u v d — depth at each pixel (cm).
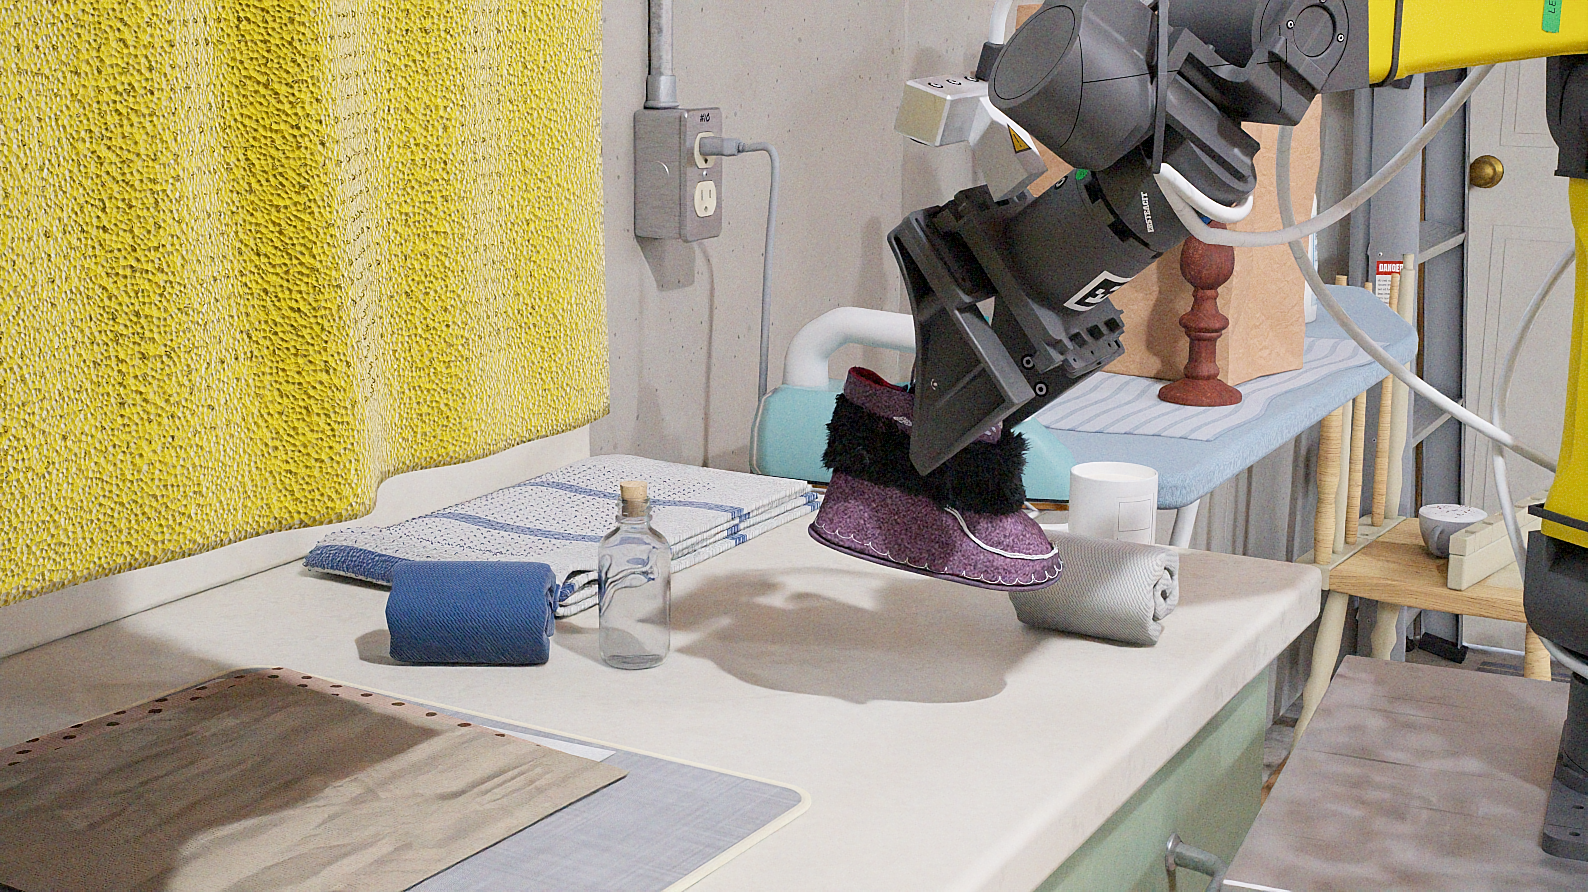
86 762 96.6
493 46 79.5
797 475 162.9
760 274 187.4
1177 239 93.6
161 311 65.3
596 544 129.9
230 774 95.3
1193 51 89.8
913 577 131.5
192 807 91.4
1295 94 90.6
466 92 77.3
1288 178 106.7
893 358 214.1
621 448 170.1
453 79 76.6
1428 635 407.2
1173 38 89.7
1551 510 110.2
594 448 166.6
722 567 133.4
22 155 60.4
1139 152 91.7
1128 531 131.1
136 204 64.1
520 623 111.4
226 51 67.3
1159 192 91.4
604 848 88.5
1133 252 93.7
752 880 86.1
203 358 67.0
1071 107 88.0
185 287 65.8
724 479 148.0
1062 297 95.8
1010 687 110.6
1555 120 107.2
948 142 95.7
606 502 142.0
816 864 87.7
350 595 126.4
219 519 68.2
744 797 94.3
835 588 128.9
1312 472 375.3
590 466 151.6
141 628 119.4
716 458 184.1
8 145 59.8
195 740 99.6
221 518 68.3
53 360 62.4
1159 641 118.8
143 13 63.3
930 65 214.1
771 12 183.9
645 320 171.2
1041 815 93.7
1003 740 102.7
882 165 206.8
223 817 90.3
